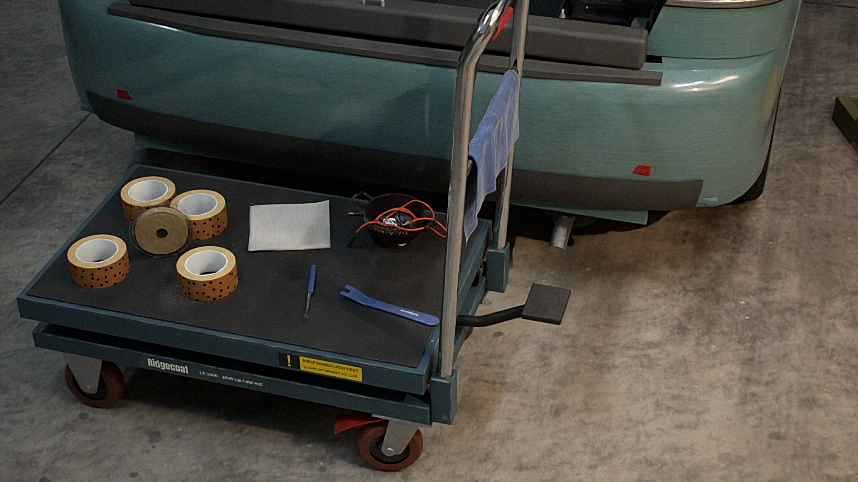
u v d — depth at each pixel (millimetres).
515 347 2817
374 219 2631
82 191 3328
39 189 3337
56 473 2518
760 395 2689
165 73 2838
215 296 2458
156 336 2432
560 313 2414
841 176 3368
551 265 3059
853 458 2540
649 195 2700
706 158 2642
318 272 2536
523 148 2681
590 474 2508
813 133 3544
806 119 3606
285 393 2443
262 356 2383
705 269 3044
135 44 2828
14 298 2967
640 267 3051
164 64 2825
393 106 2705
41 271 2548
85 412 2657
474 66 1963
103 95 2966
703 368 2758
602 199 2729
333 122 2771
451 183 2087
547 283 3003
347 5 2675
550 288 2476
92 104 3021
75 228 3193
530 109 2625
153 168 2848
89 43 2893
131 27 2815
